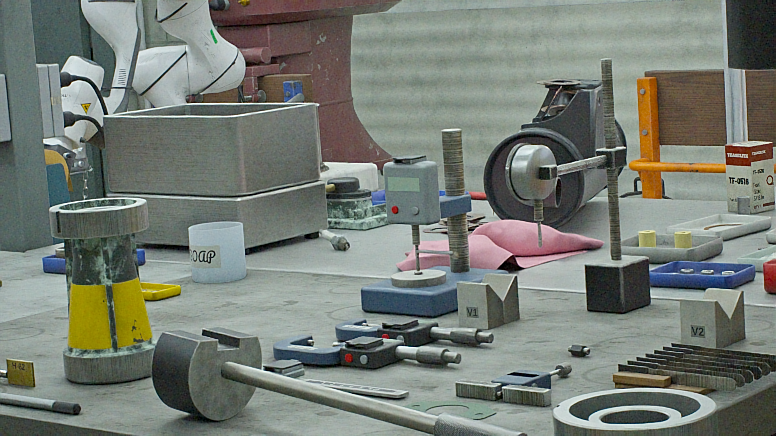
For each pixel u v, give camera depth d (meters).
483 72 6.486
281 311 2.216
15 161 2.844
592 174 2.715
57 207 1.907
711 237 2.413
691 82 4.937
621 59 6.129
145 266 2.623
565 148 2.645
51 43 7.832
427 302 2.112
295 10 5.508
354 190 2.873
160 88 4.076
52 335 2.166
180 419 1.721
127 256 1.903
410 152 6.754
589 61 6.210
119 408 1.781
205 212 2.678
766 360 1.725
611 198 2.076
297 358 1.911
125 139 2.761
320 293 2.318
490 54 6.451
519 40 6.376
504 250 2.363
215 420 1.699
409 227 2.821
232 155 2.632
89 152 7.786
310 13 5.563
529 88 6.381
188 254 2.706
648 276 2.098
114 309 1.887
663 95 4.997
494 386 1.706
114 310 1.887
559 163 2.662
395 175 2.150
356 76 6.851
